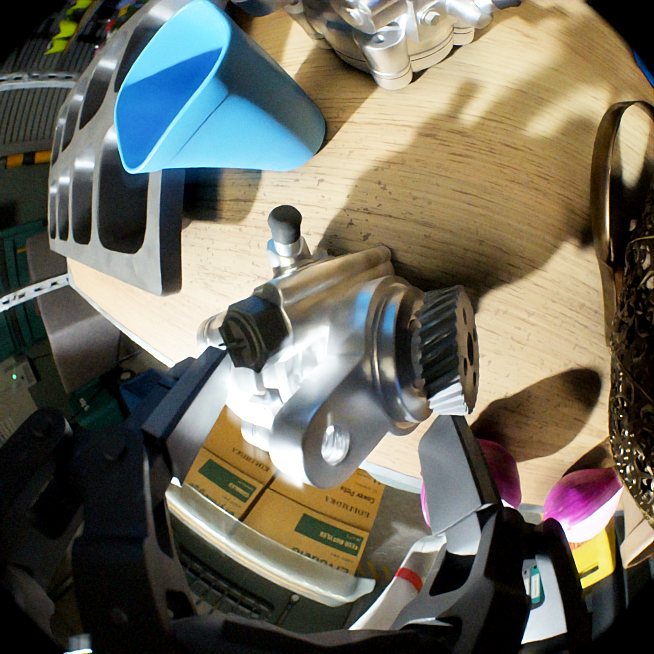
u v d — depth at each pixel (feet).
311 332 0.241
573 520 0.254
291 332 0.220
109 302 1.016
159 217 0.399
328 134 0.399
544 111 0.215
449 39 0.192
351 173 0.414
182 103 0.262
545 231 0.307
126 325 0.985
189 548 6.093
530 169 0.280
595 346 0.311
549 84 0.178
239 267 0.586
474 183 0.336
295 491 2.553
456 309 0.207
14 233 2.302
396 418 0.252
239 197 0.520
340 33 0.201
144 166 0.189
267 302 0.220
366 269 0.321
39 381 4.524
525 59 0.174
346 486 2.721
